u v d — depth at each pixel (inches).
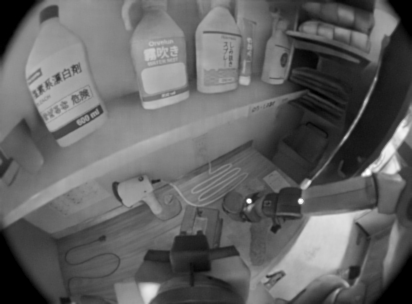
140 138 4.85
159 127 5.43
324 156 48.29
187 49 10.77
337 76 30.54
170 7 6.99
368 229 25.23
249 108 7.47
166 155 17.81
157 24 4.12
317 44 13.99
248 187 21.74
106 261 10.55
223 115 6.58
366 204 3.73
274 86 11.34
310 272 25.26
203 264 2.77
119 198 9.98
